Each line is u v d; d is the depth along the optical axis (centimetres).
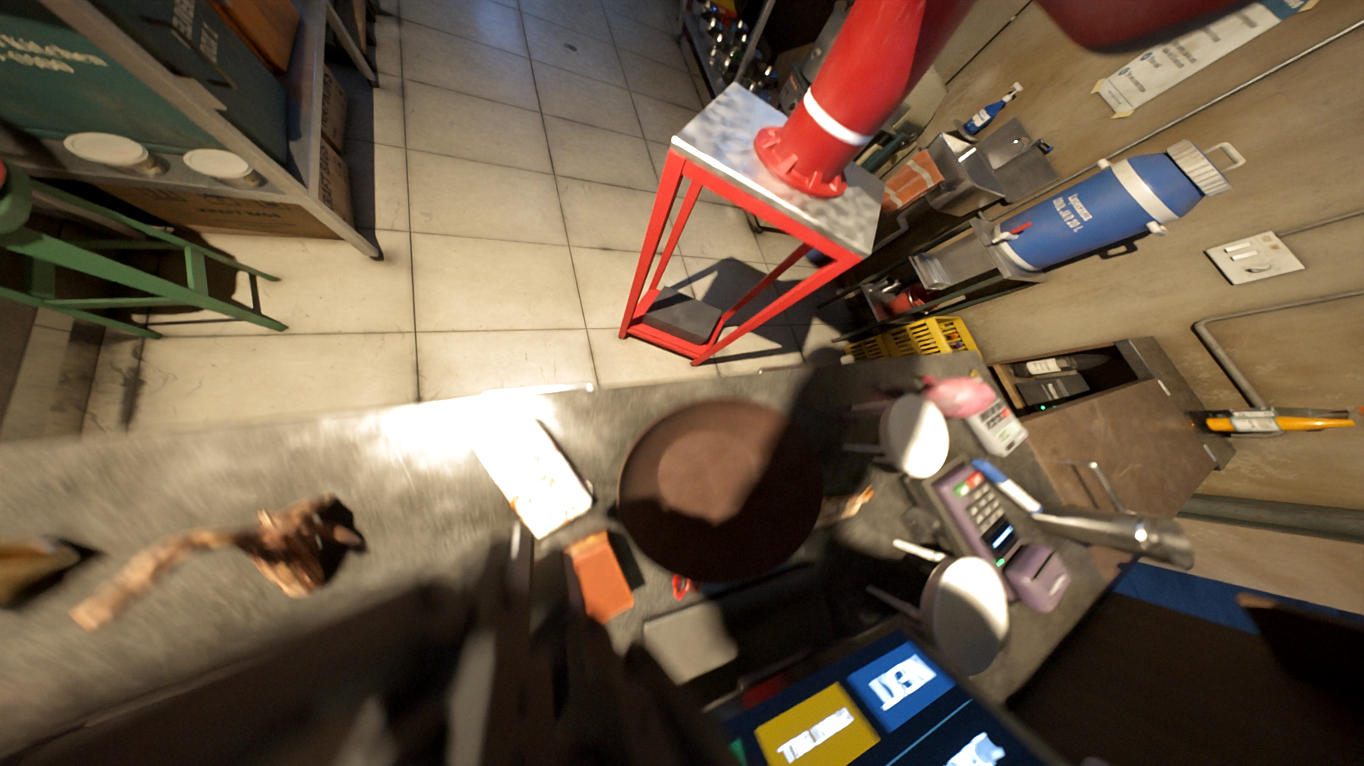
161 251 81.9
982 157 119.7
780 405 30.2
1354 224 67.8
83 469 13.9
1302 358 75.1
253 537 12.8
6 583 11.5
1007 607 28.2
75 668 12.3
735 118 47.2
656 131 177.3
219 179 66.1
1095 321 103.7
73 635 12.5
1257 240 76.9
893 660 18.9
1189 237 85.7
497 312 109.0
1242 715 25.1
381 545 16.6
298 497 16.1
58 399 65.0
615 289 130.5
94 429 67.9
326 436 17.3
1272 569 70.2
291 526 13.9
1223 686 27.4
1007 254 99.9
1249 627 242.7
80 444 14.1
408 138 118.9
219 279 84.2
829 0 169.1
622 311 128.1
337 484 16.8
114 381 71.2
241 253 87.9
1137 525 31.9
